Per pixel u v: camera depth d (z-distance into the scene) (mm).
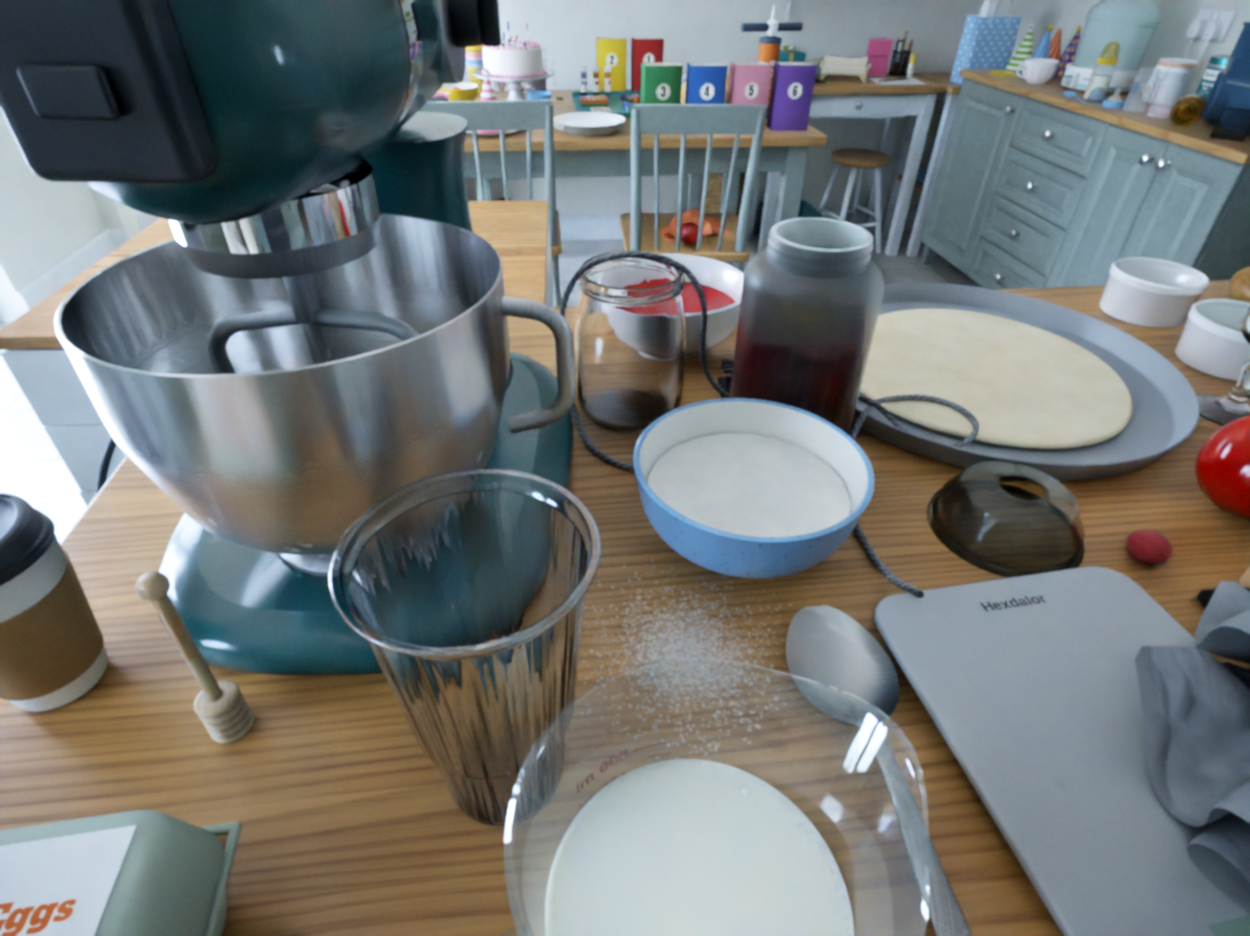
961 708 350
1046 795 315
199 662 324
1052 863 292
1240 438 465
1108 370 645
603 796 256
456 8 395
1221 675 336
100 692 373
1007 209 2699
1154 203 2054
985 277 2867
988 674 367
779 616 420
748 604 428
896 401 597
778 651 399
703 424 494
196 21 209
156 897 236
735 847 243
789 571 402
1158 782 316
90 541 466
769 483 452
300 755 346
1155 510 503
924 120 3084
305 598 380
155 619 413
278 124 235
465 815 323
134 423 286
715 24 3098
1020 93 2565
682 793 258
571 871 236
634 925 223
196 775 337
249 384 268
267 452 287
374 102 294
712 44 3143
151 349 381
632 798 256
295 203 287
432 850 310
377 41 286
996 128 2735
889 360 655
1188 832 302
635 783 261
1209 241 1914
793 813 252
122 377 271
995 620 396
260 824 319
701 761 267
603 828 247
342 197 300
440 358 305
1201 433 584
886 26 3184
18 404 2282
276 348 444
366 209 316
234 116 225
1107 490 521
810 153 3481
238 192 246
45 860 239
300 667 364
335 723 360
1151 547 443
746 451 480
